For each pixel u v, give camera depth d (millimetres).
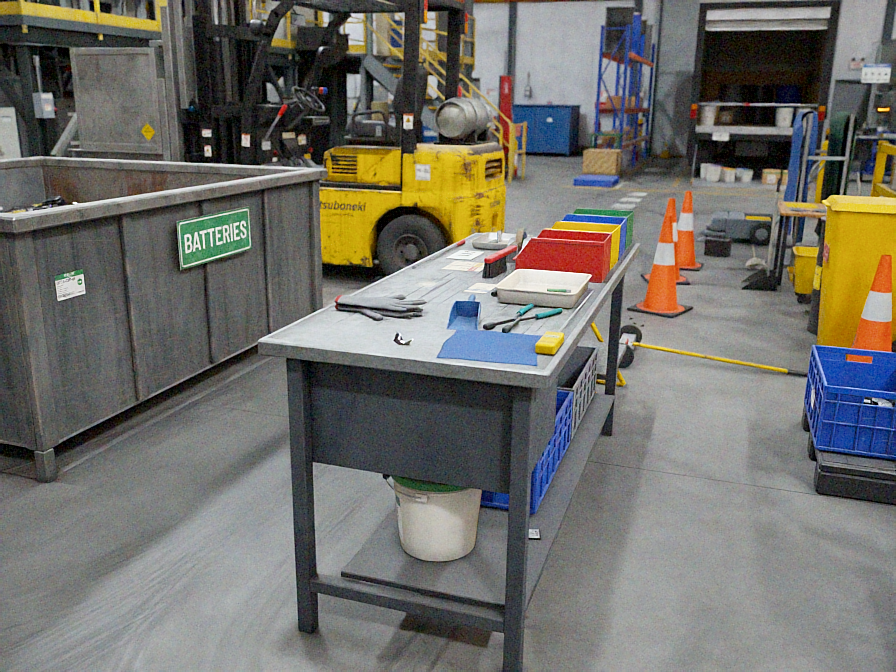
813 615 2451
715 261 7945
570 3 23184
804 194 7554
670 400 4209
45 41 9527
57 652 2242
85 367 3390
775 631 2374
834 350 3699
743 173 15225
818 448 3260
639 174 17541
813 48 18976
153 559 2698
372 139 6723
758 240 8861
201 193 3911
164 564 2670
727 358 4918
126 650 2254
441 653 2259
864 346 4475
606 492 3206
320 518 2977
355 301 2347
